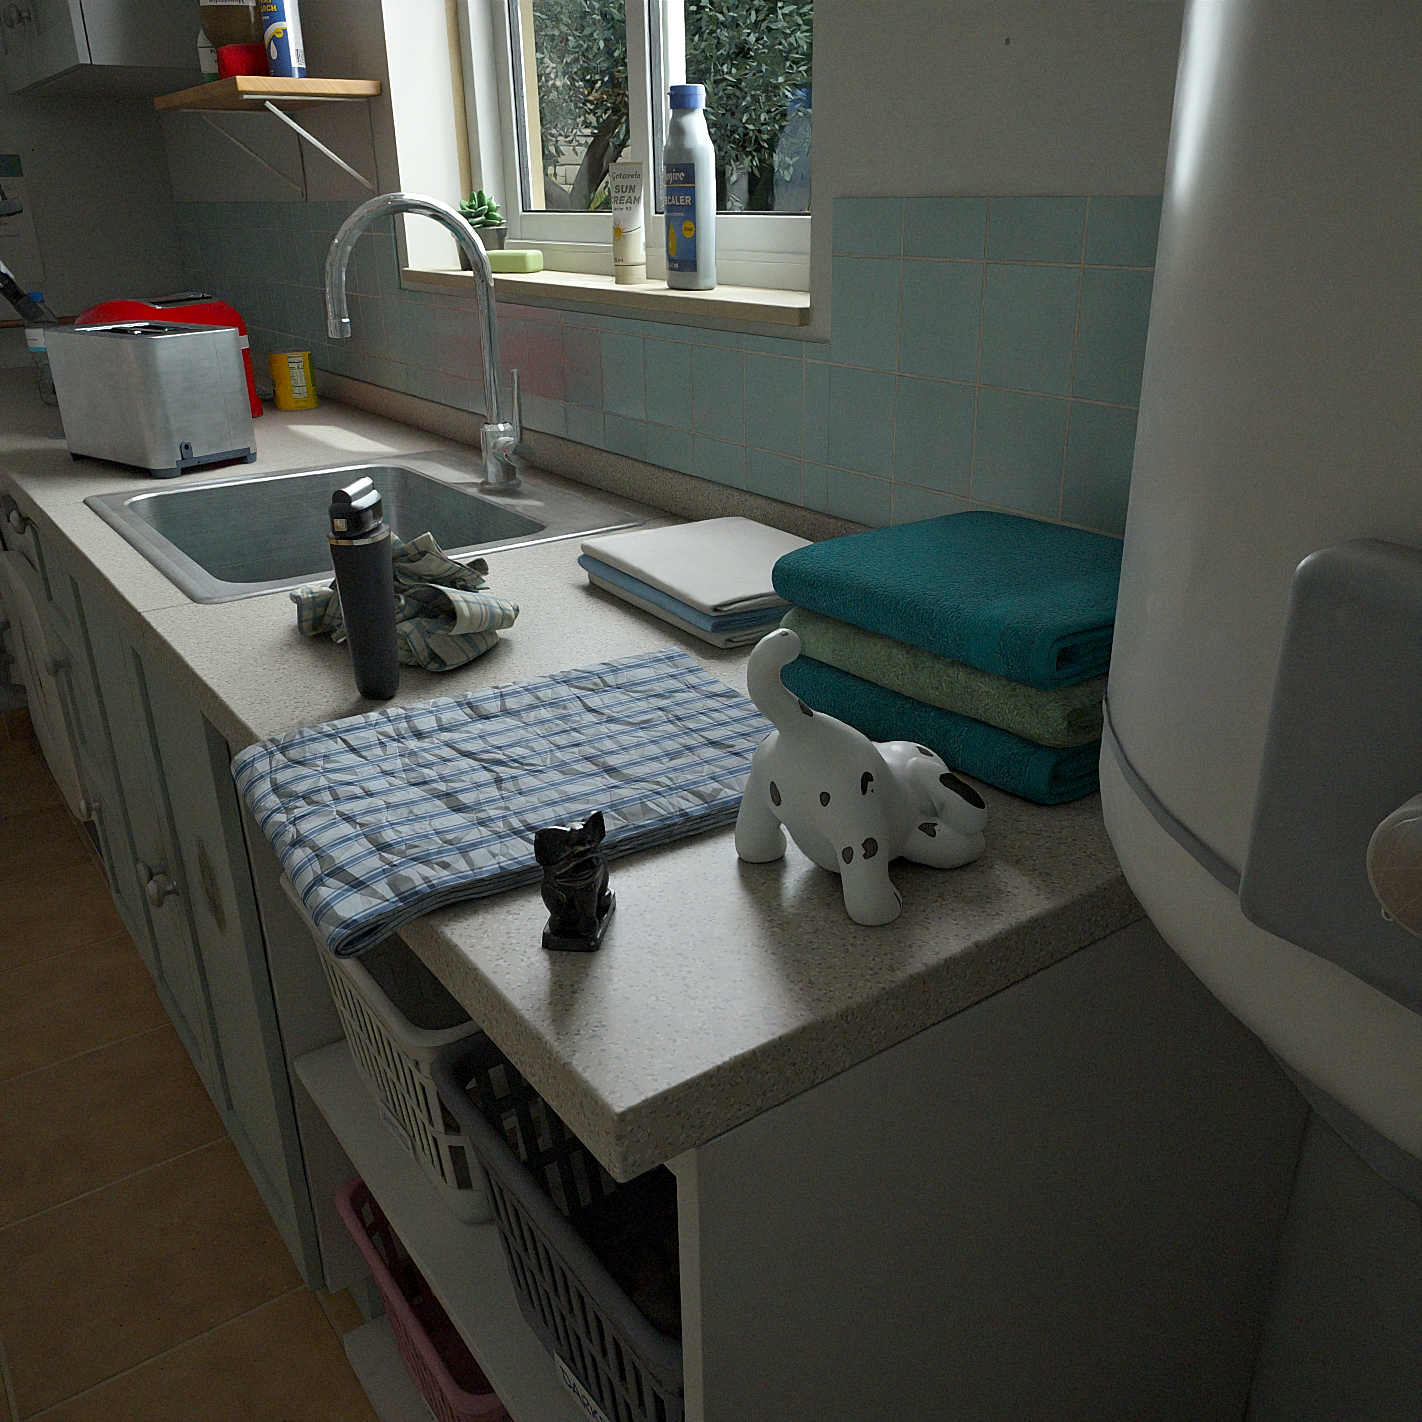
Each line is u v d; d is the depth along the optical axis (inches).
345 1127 47.24
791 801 25.61
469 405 75.02
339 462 70.67
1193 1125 33.53
